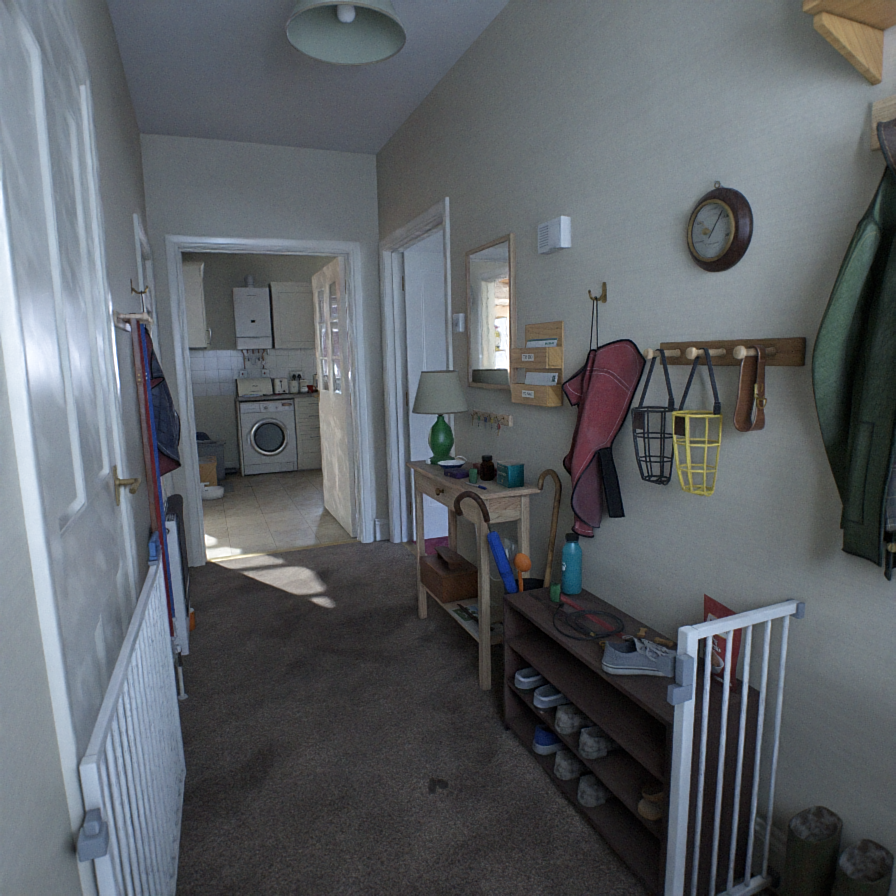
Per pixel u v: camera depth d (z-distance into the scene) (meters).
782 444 1.336
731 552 1.494
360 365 4.108
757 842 1.453
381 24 1.882
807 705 1.323
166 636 1.754
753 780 1.330
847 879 1.099
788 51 1.236
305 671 2.535
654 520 1.749
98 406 1.469
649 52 1.607
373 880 1.497
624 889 1.450
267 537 4.482
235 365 7.210
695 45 1.461
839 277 1.035
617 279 1.815
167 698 1.668
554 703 1.873
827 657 1.270
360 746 2.032
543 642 2.010
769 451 1.369
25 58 1.004
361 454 4.201
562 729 1.753
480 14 2.342
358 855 1.576
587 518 1.924
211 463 6.008
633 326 1.766
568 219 2.002
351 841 1.623
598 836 1.618
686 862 1.384
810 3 0.984
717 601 1.453
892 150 0.969
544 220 2.160
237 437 7.238
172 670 1.773
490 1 2.255
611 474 1.841
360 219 3.995
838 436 1.154
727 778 1.397
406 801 1.770
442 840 1.620
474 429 2.868
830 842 1.185
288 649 2.733
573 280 2.026
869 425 1.003
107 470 1.498
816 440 1.258
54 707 0.819
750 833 1.347
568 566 2.011
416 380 4.129
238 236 3.727
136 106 3.087
